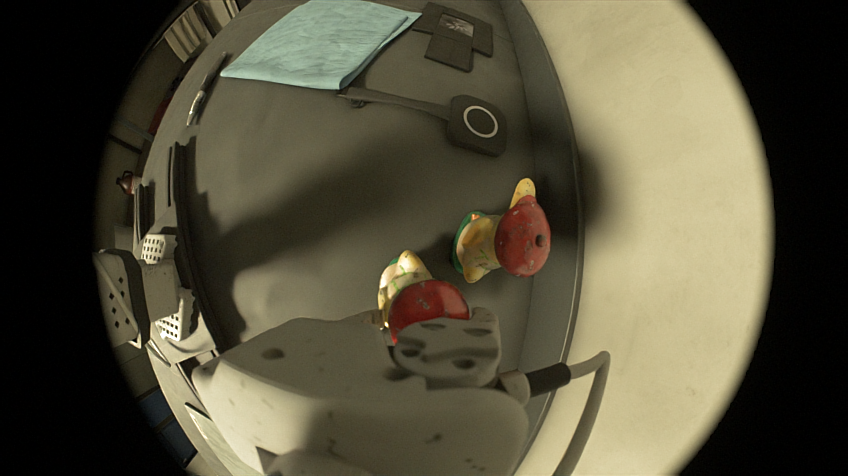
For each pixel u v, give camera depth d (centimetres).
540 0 15.3
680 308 5.5
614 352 9.9
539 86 19.3
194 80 8.2
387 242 16.1
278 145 13.6
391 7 17.3
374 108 16.4
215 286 10.9
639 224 10.0
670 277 6.8
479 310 9.4
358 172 15.7
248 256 12.4
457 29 19.9
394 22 16.7
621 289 10.9
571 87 15.7
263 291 12.7
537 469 10.3
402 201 16.7
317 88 14.7
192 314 7.8
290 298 13.4
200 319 8.1
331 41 14.6
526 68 21.3
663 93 5.6
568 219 16.2
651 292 8.2
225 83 10.7
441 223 17.6
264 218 13.1
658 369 5.5
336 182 15.2
